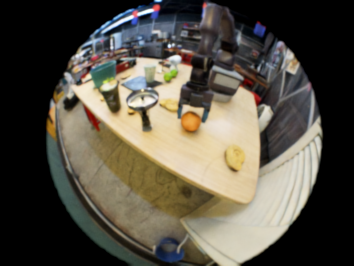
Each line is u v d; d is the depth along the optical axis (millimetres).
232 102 552
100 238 231
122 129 327
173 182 946
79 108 1305
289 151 314
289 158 272
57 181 250
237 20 1300
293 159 243
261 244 63
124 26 2535
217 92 491
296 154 233
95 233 239
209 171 290
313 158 103
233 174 292
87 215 347
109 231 405
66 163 630
